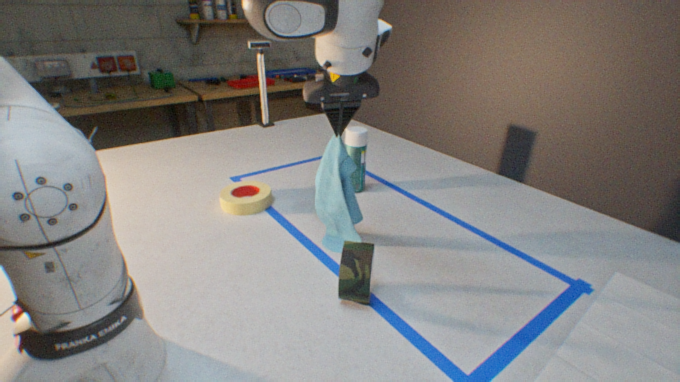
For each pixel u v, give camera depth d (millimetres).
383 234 849
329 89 565
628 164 879
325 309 632
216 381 506
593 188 957
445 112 1288
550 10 930
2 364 434
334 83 554
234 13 2630
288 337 576
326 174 745
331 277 709
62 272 373
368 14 437
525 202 1006
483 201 1007
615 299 665
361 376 517
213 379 508
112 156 1265
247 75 2932
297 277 707
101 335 426
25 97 362
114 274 431
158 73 2346
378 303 647
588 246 818
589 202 975
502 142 1138
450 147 1311
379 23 540
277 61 3083
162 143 1395
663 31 764
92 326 417
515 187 1093
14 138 280
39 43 2120
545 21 946
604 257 781
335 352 552
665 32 762
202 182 1087
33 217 284
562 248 809
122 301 449
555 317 623
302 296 660
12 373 415
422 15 1259
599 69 876
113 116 2497
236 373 517
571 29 903
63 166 292
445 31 1201
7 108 336
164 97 2142
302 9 404
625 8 805
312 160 1261
